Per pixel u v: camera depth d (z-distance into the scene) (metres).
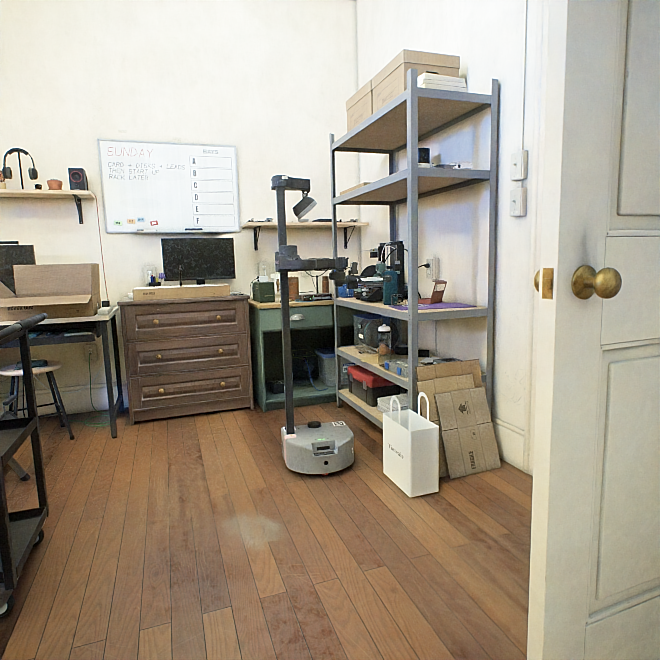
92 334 2.663
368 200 3.146
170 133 3.304
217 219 3.470
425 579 1.490
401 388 3.107
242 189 3.514
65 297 2.558
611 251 0.863
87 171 3.163
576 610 0.946
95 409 3.266
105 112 3.156
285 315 2.252
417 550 1.639
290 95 3.548
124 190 3.241
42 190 2.903
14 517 1.703
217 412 3.231
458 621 1.314
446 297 2.752
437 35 2.646
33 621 1.359
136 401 3.006
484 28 2.275
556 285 0.824
